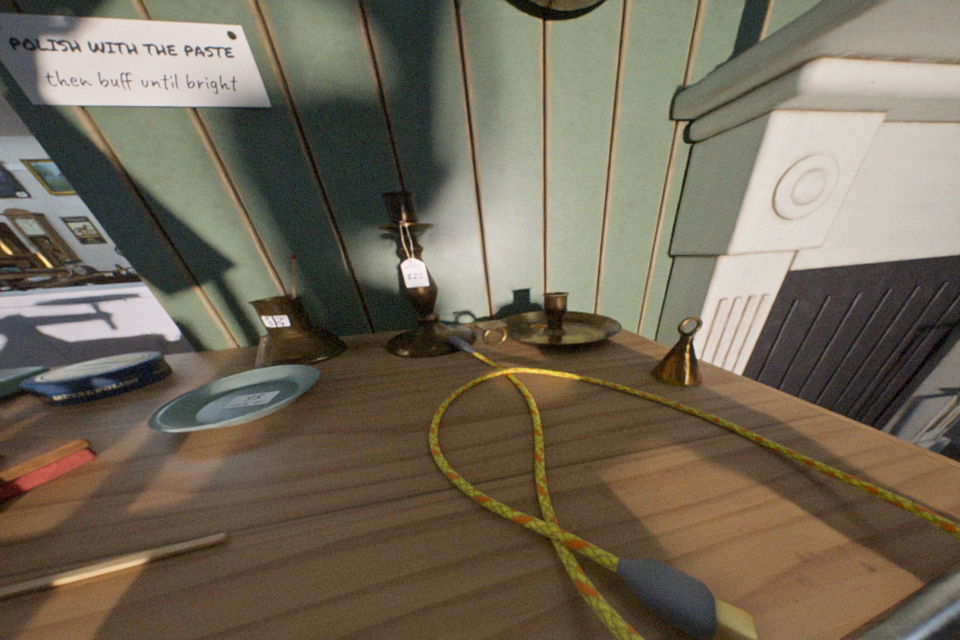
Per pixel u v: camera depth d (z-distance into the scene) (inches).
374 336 14.60
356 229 12.84
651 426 6.18
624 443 5.71
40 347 17.83
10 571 3.99
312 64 10.08
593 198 14.22
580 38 11.15
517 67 11.21
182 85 9.64
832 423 5.89
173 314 13.00
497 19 10.44
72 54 8.88
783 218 12.66
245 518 4.58
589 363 9.61
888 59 9.35
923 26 7.87
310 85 10.32
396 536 4.13
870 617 2.95
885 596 3.11
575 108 12.24
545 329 13.54
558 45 11.13
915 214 15.31
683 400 7.08
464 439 6.16
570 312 15.01
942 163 14.07
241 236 12.13
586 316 14.36
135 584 3.72
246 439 6.67
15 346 17.54
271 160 11.12
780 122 10.67
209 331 13.66
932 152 13.65
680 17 11.44
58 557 4.15
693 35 11.92
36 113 9.34
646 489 4.63
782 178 11.65
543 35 11.09
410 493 4.86
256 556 3.98
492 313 16.32
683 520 4.08
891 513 3.99
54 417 8.33
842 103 10.35
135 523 4.63
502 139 12.27
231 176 11.12
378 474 5.33
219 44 9.37
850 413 28.09
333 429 6.83
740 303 15.51
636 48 11.65
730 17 11.76
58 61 8.90
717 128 12.16
